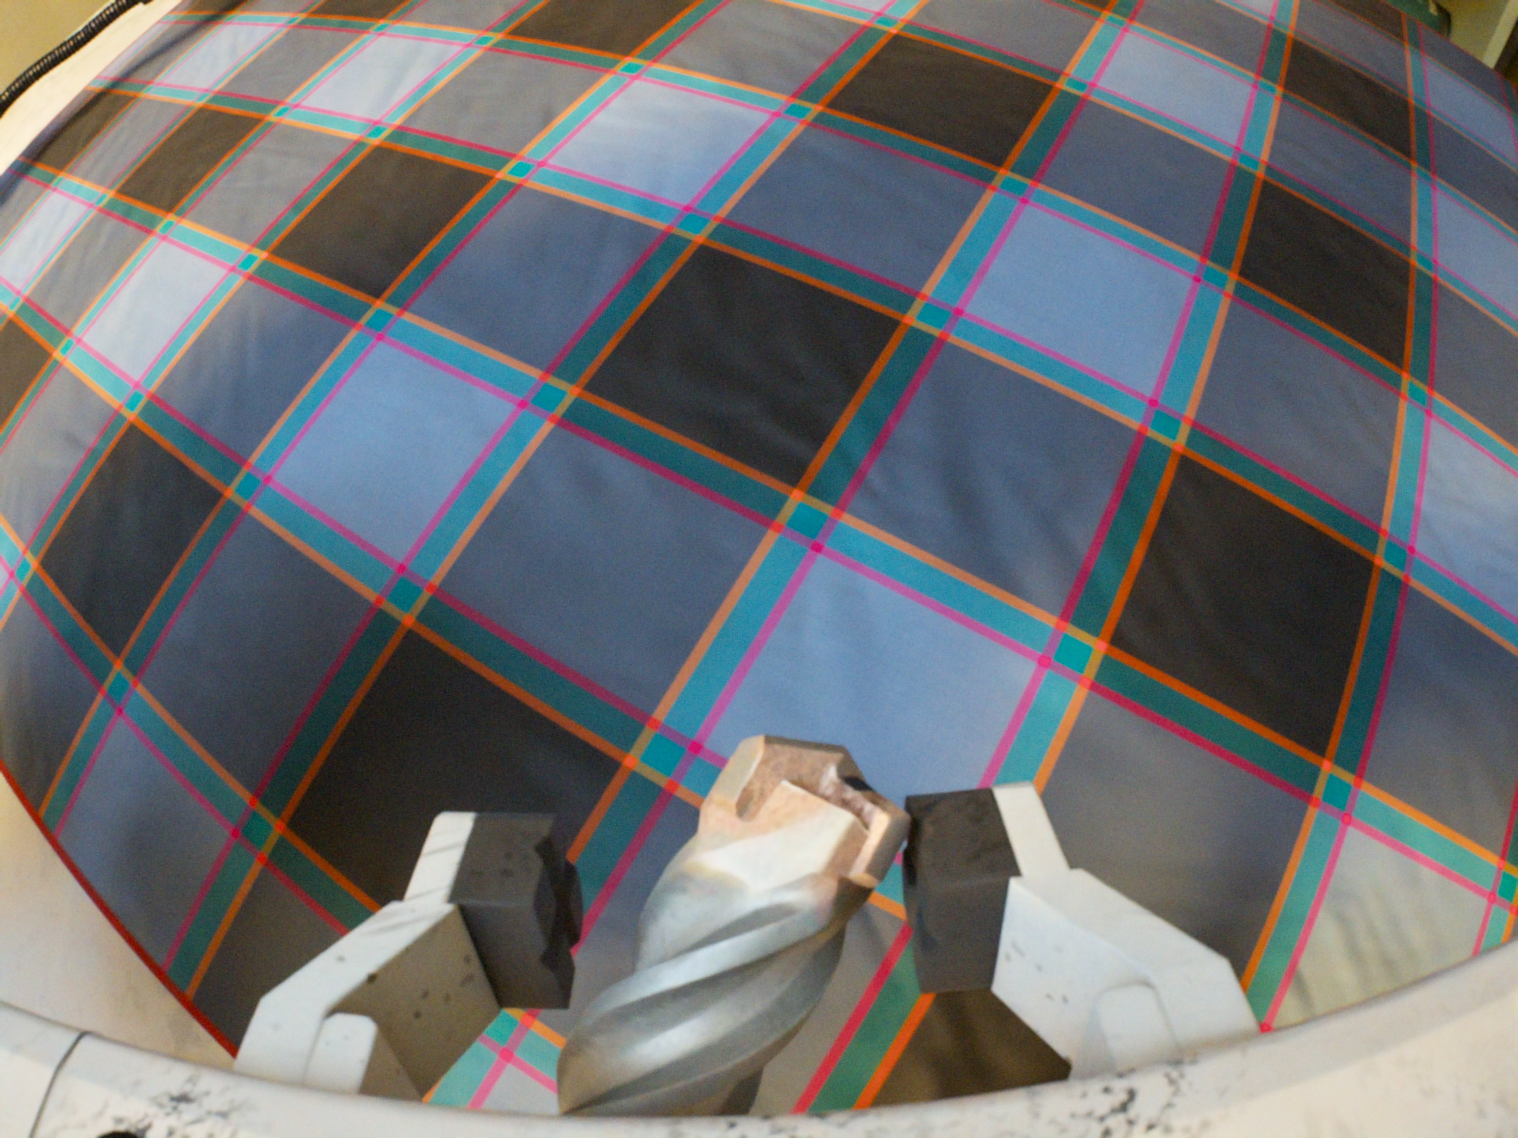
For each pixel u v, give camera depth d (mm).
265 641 267
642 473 284
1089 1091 53
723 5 394
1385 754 235
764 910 90
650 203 333
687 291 313
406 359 309
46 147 430
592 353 304
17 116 472
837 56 370
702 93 361
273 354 316
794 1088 211
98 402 317
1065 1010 82
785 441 286
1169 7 395
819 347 300
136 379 319
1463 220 330
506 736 252
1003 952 89
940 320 303
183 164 383
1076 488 275
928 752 246
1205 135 346
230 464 296
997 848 90
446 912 84
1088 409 287
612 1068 88
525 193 340
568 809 243
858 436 286
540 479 285
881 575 267
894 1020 217
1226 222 322
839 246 319
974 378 293
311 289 328
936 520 273
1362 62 384
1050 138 342
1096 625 257
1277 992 210
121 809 245
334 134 373
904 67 365
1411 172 343
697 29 385
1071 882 84
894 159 338
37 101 475
